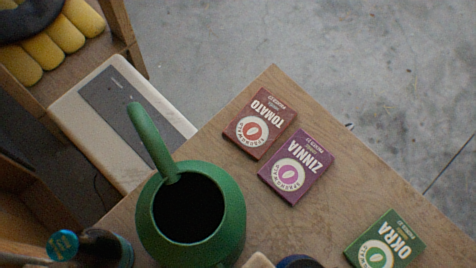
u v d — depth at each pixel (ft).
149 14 6.150
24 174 4.901
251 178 2.592
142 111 1.822
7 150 4.607
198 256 1.743
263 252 2.462
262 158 2.634
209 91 5.823
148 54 5.954
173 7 6.204
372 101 5.885
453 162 5.665
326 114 2.742
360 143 2.692
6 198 4.616
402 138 5.737
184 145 2.637
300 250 2.474
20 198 5.158
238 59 5.992
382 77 6.005
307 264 1.669
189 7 6.216
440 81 6.026
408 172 5.595
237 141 2.619
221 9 6.229
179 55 5.970
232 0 6.285
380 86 5.961
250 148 2.609
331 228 2.521
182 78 5.864
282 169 2.577
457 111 5.895
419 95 5.945
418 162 5.643
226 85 5.861
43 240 4.526
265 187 2.579
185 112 5.714
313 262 1.674
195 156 2.619
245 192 2.564
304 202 2.561
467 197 5.527
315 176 2.573
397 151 5.677
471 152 5.720
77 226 5.078
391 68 6.055
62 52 4.776
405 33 6.243
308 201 2.564
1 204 4.268
